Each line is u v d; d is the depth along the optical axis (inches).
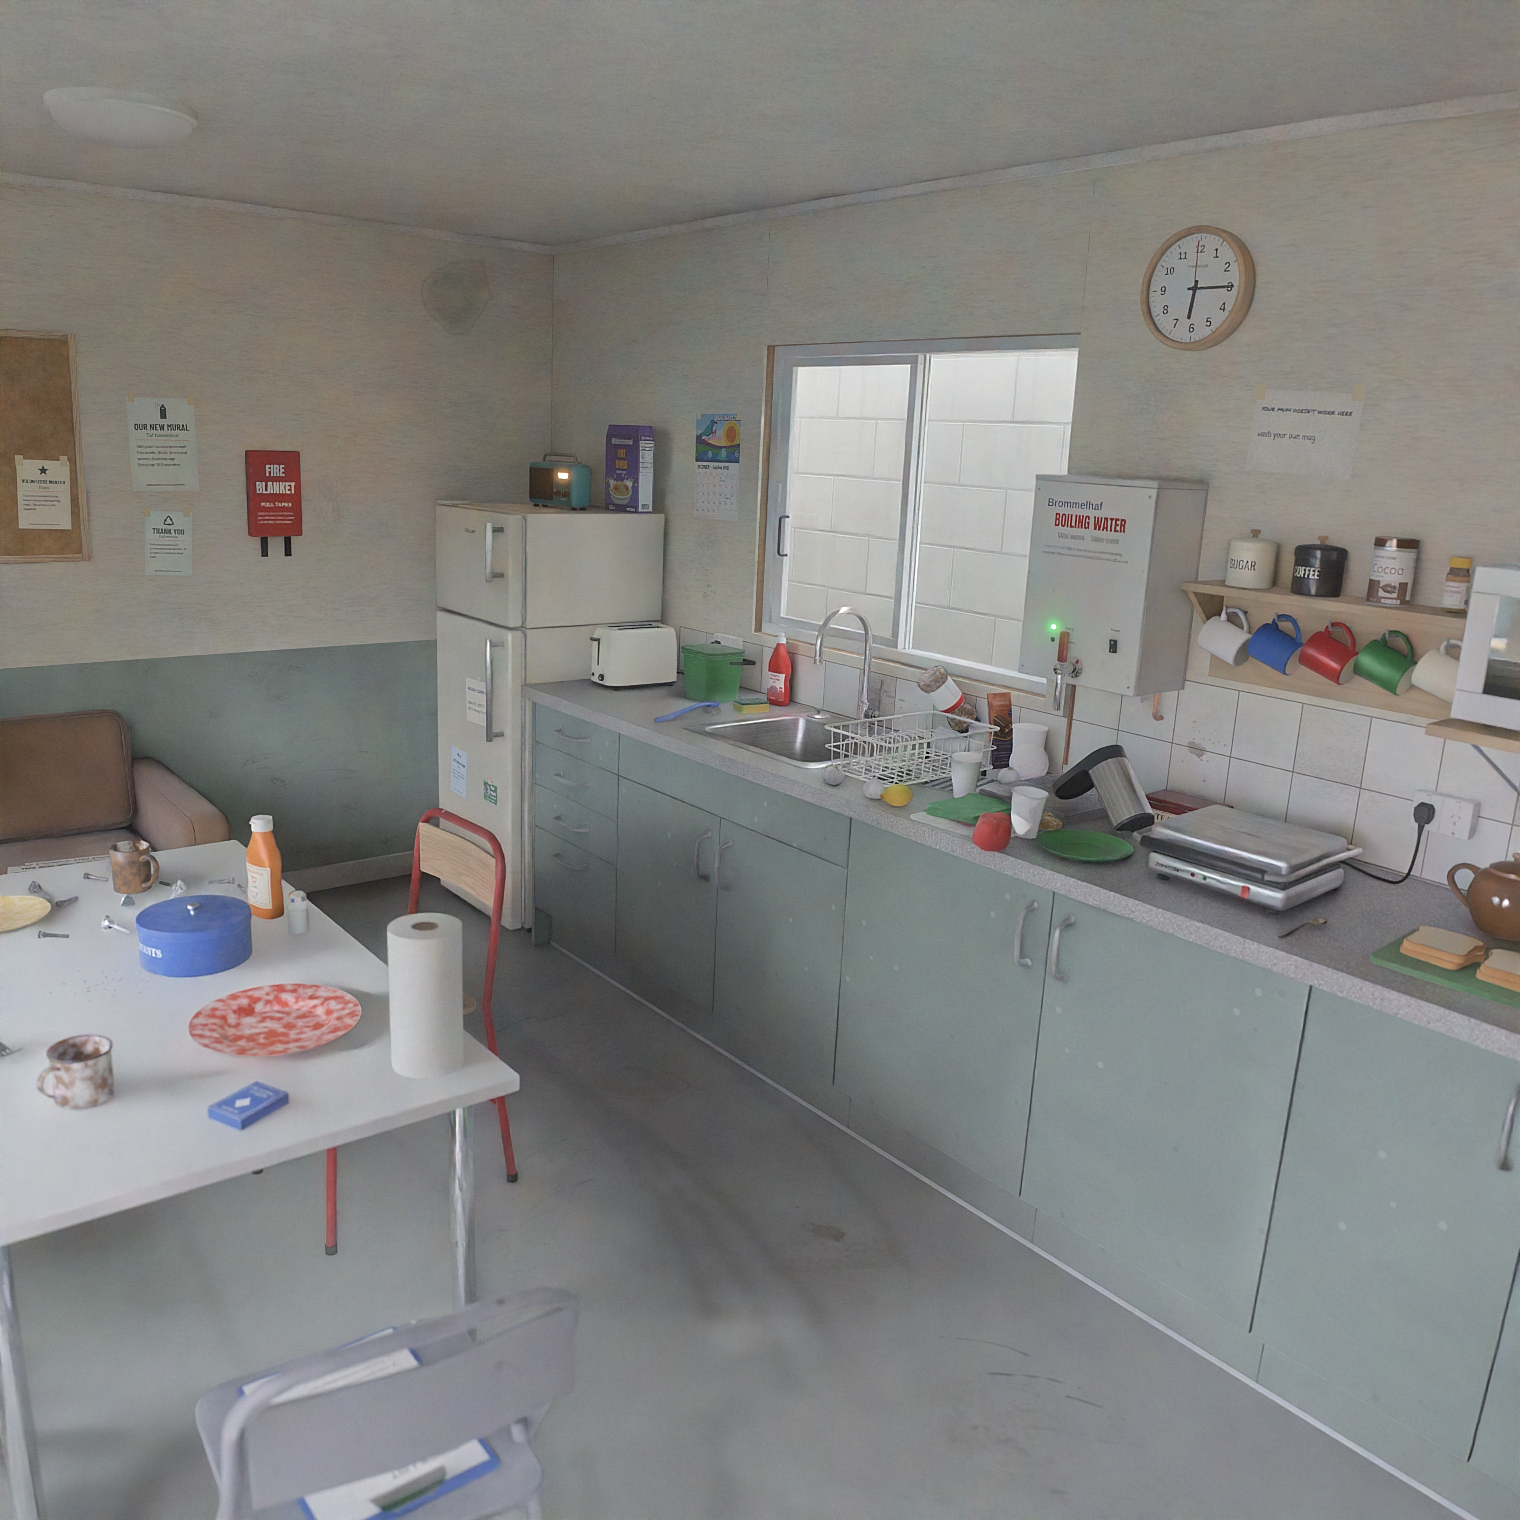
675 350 168.95
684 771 138.63
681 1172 119.75
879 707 142.35
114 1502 79.01
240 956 91.37
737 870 133.22
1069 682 115.67
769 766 126.69
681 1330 98.16
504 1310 53.79
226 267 161.59
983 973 107.75
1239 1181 90.53
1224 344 108.29
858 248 140.65
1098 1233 101.18
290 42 91.77
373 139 122.66
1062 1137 103.00
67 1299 97.49
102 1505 78.71
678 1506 81.47
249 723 176.32
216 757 174.44
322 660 180.98
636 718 145.49
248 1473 60.11
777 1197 116.45
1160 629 110.95
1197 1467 86.38
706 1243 109.19
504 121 113.70
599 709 149.35
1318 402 102.47
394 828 193.71
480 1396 54.41
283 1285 100.80
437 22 86.23
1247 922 89.42
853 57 90.35
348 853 189.83
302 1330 95.82
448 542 172.61
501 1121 114.86
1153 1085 95.46
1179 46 83.80
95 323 153.58
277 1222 108.86
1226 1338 95.79
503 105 108.05
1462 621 89.49
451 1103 75.09
